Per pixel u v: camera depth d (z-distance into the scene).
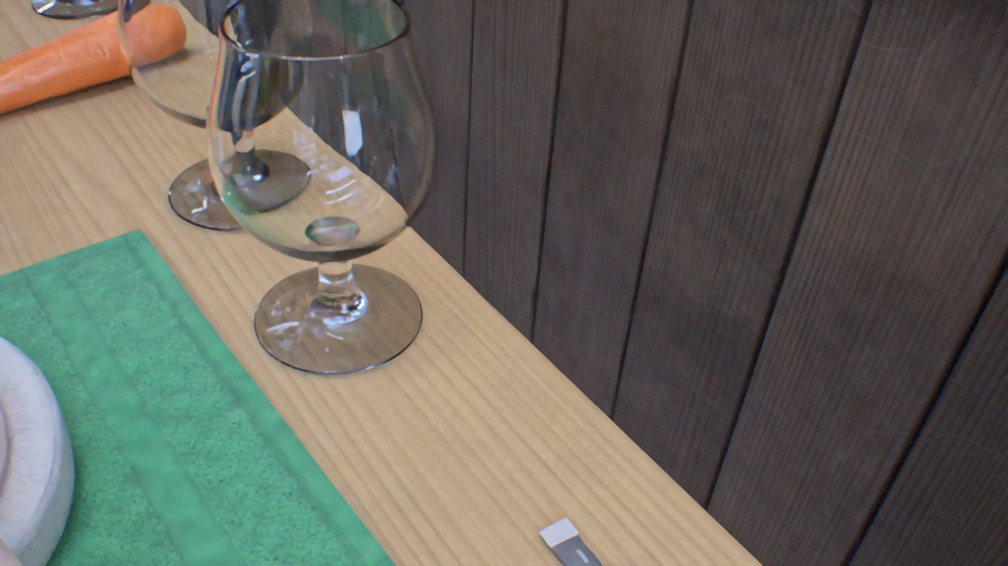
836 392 0.585
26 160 0.498
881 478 0.578
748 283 0.619
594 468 0.351
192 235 0.453
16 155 0.502
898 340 0.530
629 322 0.755
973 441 0.511
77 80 0.544
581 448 0.359
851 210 0.526
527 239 0.838
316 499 0.328
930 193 0.480
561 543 0.318
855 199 0.521
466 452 0.354
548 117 0.745
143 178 0.490
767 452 0.662
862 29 0.487
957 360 0.516
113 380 0.368
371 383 0.380
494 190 0.857
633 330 0.749
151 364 0.376
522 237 0.844
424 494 0.337
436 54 0.861
